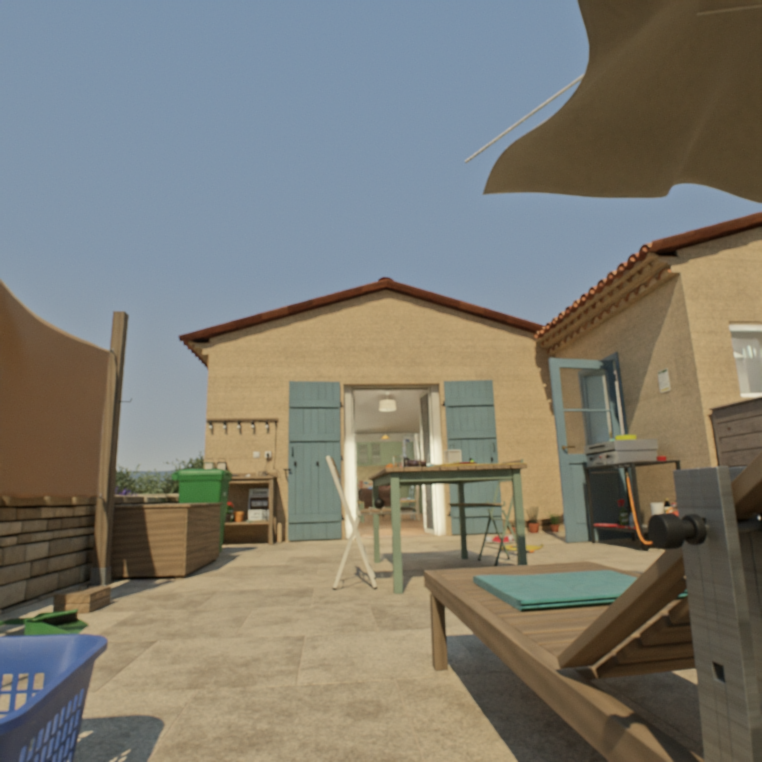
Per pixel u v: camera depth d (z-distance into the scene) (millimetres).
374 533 4543
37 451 2792
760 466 399
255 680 1632
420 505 15660
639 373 5670
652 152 2012
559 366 5976
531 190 2170
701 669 436
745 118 2027
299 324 7573
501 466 3248
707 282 4969
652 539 441
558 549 5017
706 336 4836
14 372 2577
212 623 2407
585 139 2017
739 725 390
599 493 5756
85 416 3373
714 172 2190
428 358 7655
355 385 7569
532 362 7806
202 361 8446
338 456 7165
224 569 4278
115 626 2353
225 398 7231
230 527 6863
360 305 7731
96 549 3547
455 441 7367
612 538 5671
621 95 1907
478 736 1206
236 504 6936
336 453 7169
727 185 2187
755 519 447
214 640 2111
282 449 7157
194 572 4124
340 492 3328
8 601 2648
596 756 1082
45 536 3039
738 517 441
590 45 1402
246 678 1651
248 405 7242
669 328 5143
